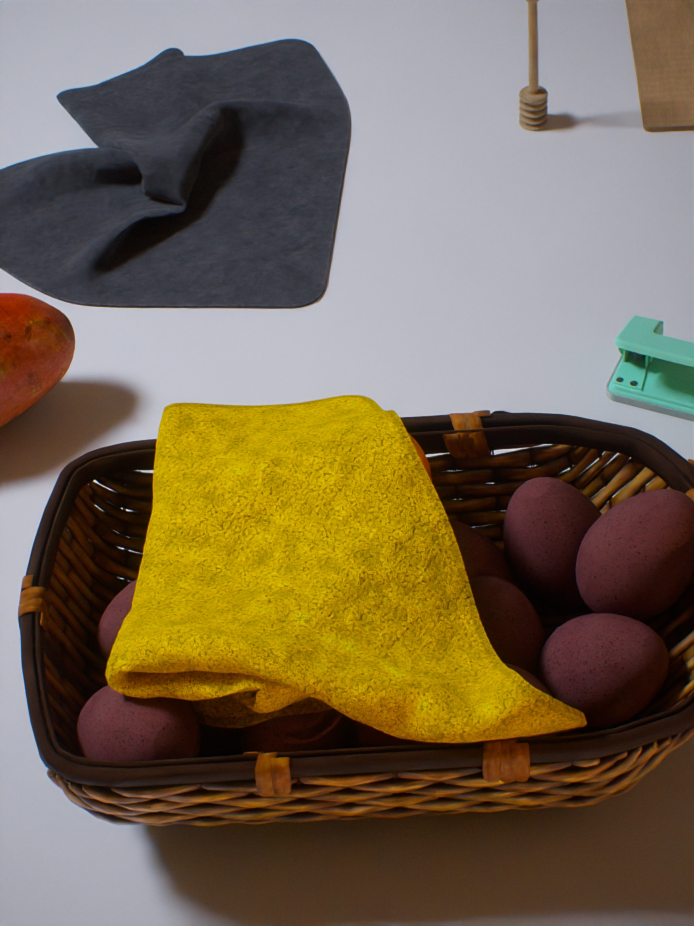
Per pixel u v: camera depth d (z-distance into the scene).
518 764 1.164
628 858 1.234
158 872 1.244
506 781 1.175
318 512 1.254
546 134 1.680
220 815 1.207
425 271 1.580
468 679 1.190
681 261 1.572
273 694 1.167
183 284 1.581
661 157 1.653
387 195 1.641
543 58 1.745
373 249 1.600
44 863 1.252
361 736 1.241
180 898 1.231
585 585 1.262
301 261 1.591
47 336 1.456
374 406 1.338
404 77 1.738
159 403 1.502
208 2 1.822
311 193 1.643
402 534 1.238
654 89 1.703
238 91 1.734
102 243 1.591
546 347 1.519
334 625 1.197
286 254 1.598
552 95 1.712
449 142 1.680
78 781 1.172
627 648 1.225
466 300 1.557
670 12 1.770
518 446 1.338
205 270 1.590
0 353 1.437
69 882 1.243
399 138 1.686
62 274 1.590
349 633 1.196
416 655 1.200
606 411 1.474
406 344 1.529
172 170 1.625
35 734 1.188
